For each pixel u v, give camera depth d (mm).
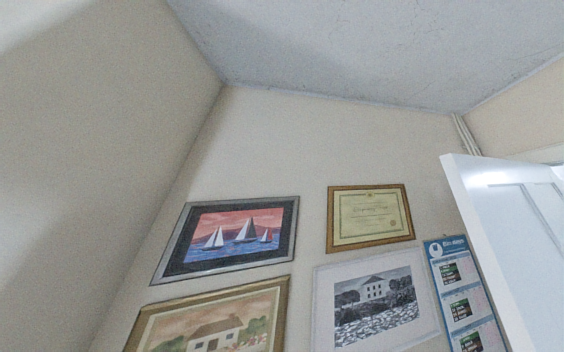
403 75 853
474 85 976
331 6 531
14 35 246
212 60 686
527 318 278
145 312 386
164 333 383
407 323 531
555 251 454
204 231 495
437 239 716
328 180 708
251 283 470
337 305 501
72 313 324
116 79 370
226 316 424
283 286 481
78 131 316
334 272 540
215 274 453
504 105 1020
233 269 467
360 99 1027
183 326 396
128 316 387
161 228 479
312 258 552
